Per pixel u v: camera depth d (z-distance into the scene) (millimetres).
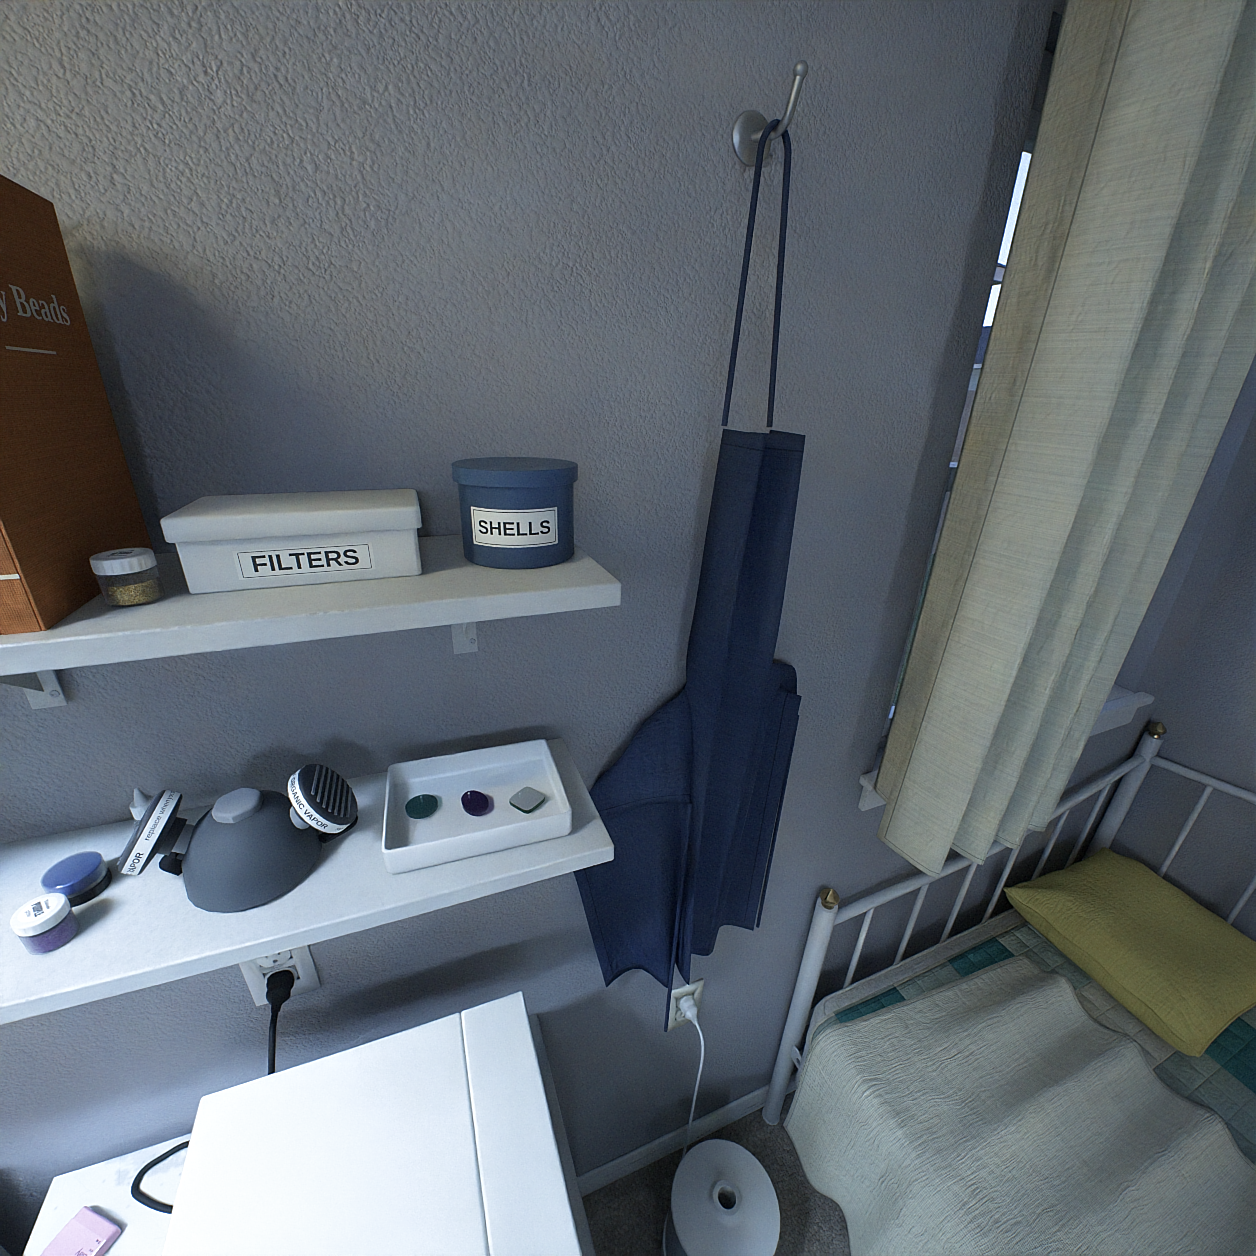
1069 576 587
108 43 317
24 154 321
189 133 347
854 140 510
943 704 660
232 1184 469
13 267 281
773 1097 1200
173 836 400
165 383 391
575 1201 612
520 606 362
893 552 738
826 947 995
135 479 406
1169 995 941
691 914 742
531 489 385
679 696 640
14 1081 549
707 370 544
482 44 385
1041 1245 693
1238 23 368
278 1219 450
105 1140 621
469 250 431
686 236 488
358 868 447
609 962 811
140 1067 601
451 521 506
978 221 594
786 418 598
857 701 829
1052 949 1133
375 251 409
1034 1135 804
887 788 844
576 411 511
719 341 537
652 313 503
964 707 638
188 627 293
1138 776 1289
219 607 319
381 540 366
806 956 1020
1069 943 1088
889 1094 868
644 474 561
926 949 1172
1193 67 390
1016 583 567
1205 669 1180
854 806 935
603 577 394
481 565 410
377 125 381
